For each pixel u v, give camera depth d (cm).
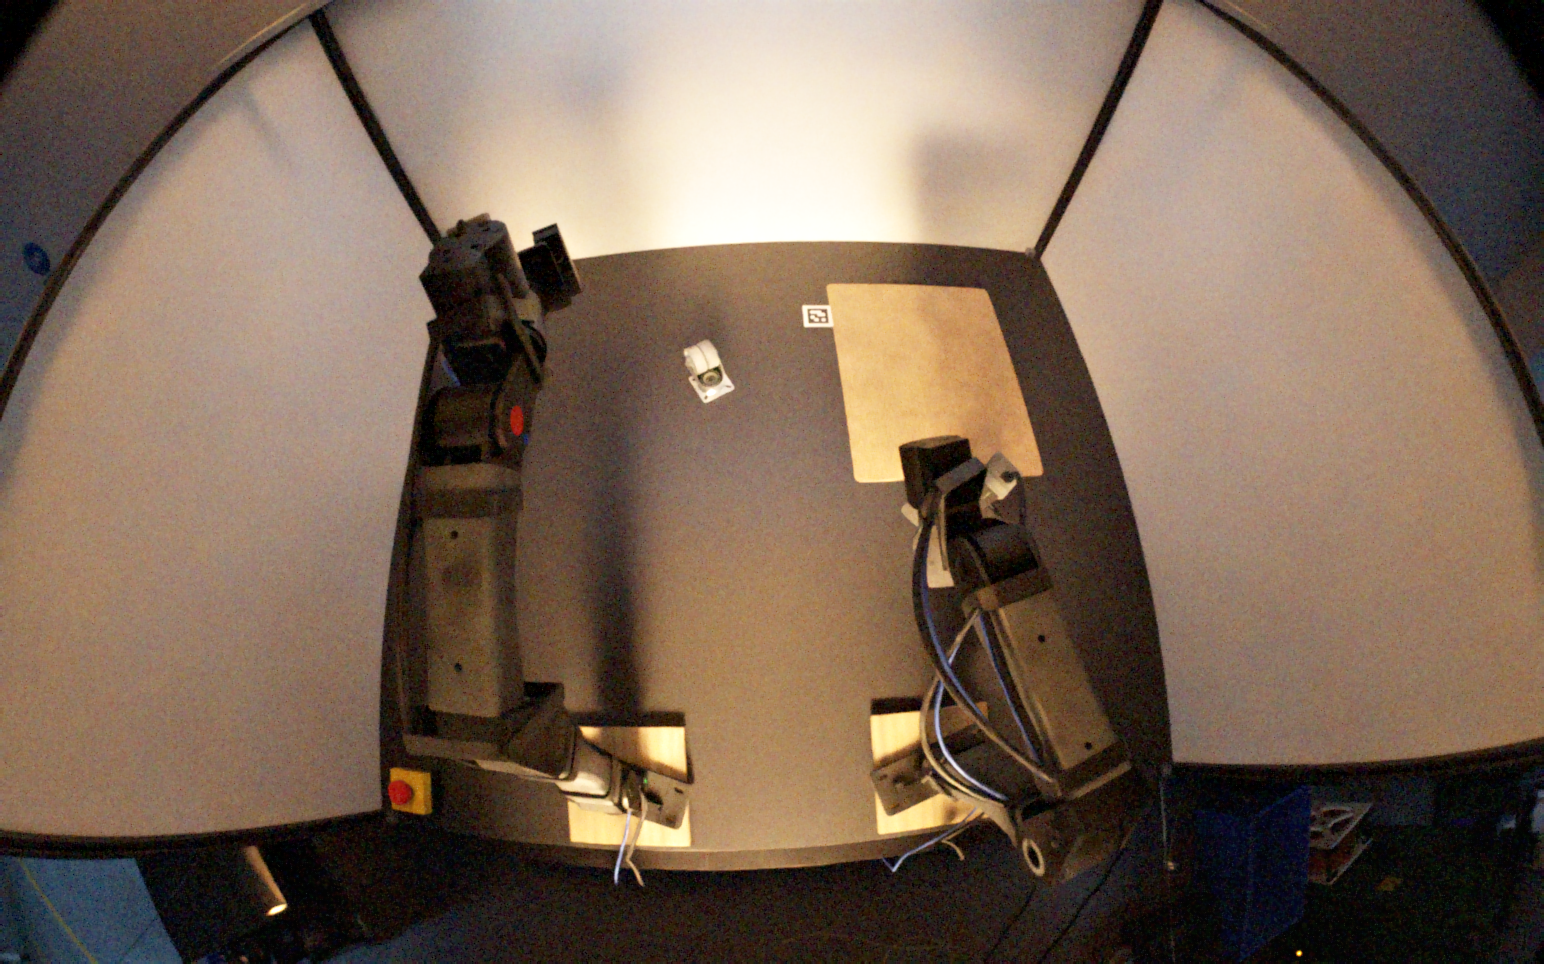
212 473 42.7
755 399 93.1
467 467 31.6
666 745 73.2
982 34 58.1
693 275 103.2
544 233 41.3
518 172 81.4
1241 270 50.8
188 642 37.1
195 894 63.6
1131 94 59.8
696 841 69.6
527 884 139.7
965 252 106.8
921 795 69.7
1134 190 69.1
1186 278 62.9
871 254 105.6
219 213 35.9
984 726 32.7
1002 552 40.1
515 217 91.9
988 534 41.5
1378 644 33.3
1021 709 33.8
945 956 131.9
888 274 103.6
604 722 75.3
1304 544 46.6
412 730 30.4
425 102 61.3
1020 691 36.0
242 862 79.5
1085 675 35.4
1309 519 45.6
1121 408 87.2
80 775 16.6
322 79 45.1
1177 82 48.2
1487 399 16.5
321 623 63.0
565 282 45.2
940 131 78.9
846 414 92.1
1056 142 77.5
